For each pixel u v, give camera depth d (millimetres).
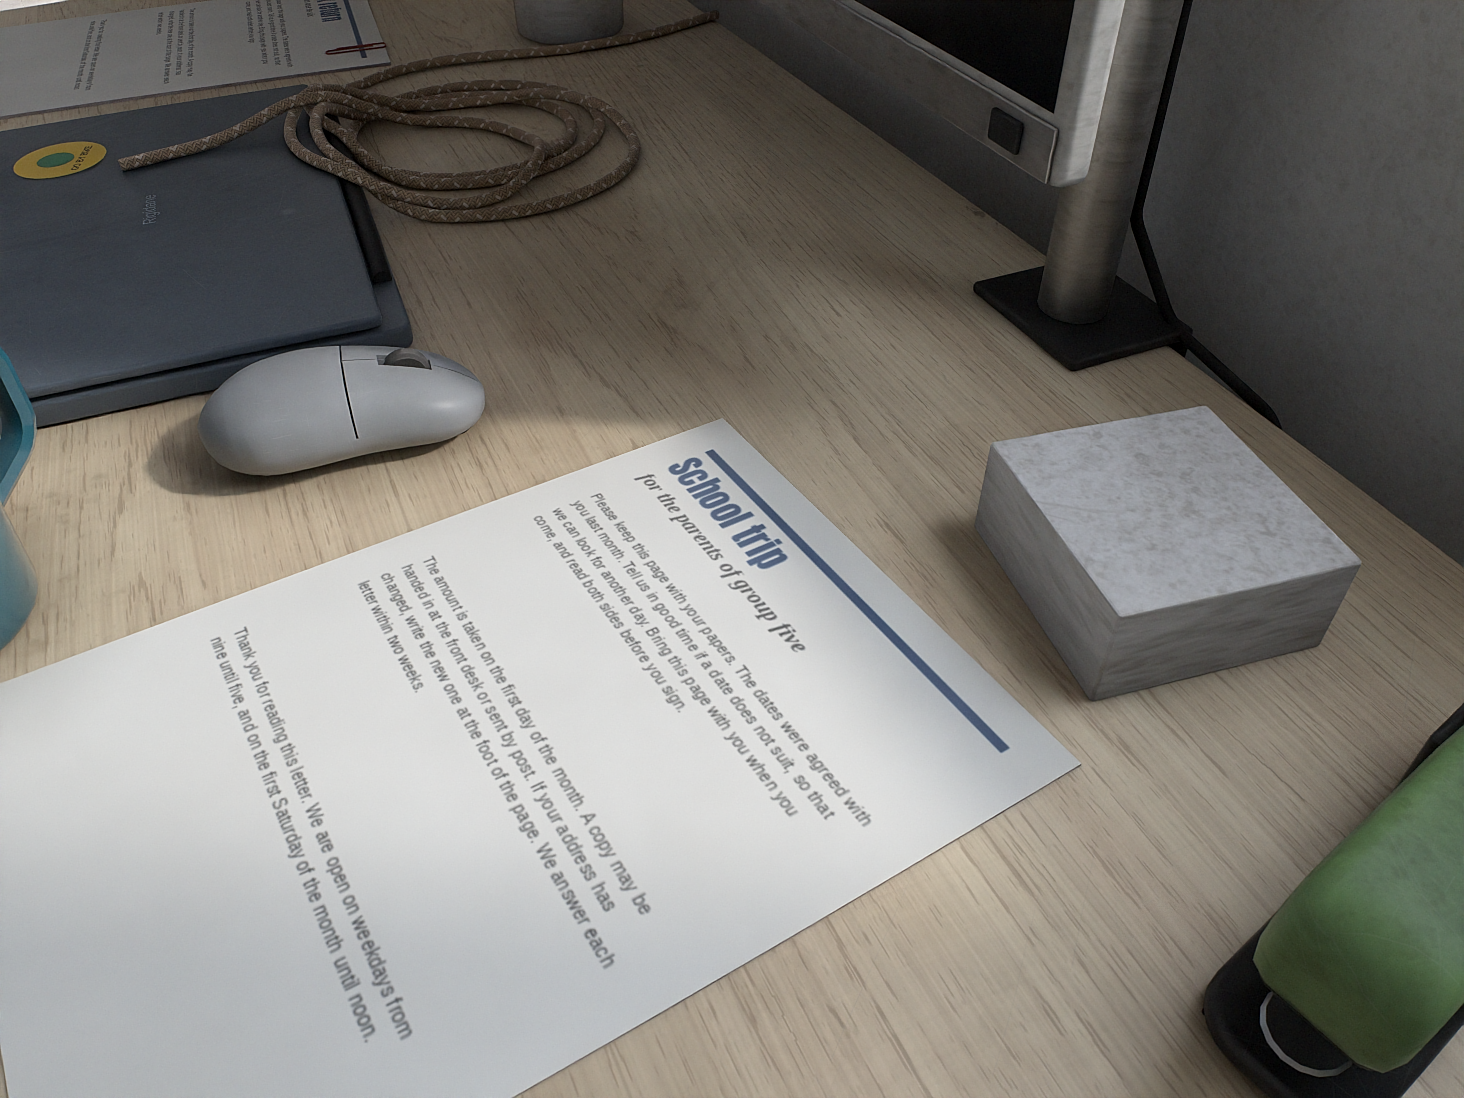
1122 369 505
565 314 536
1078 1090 270
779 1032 281
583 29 808
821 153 676
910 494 438
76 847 317
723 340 520
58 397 461
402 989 288
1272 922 247
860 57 475
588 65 787
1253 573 349
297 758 341
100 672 366
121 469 447
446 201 607
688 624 385
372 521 424
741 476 444
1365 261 500
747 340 520
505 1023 281
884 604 392
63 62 795
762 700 360
